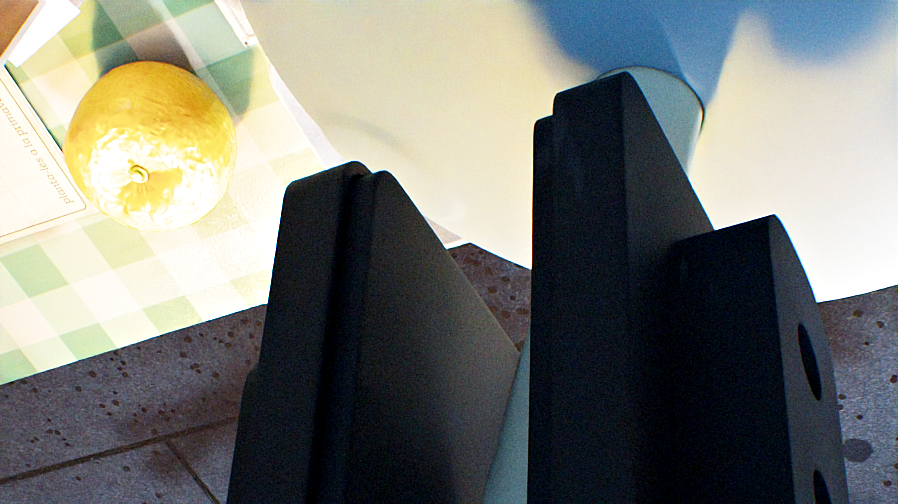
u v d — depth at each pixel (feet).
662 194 0.370
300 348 0.361
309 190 0.392
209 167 2.000
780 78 0.422
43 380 6.074
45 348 2.495
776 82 0.423
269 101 2.091
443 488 0.382
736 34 0.413
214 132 1.997
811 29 0.407
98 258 2.343
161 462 6.256
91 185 2.037
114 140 1.980
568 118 0.362
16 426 6.289
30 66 2.124
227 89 2.091
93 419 6.170
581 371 0.318
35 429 6.278
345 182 0.389
